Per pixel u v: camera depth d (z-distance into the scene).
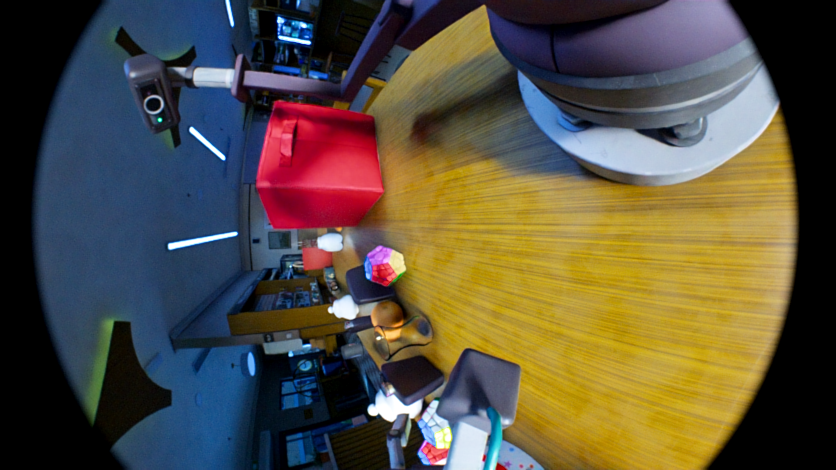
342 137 0.453
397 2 0.105
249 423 2.333
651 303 0.079
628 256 0.097
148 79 0.084
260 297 2.890
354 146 0.465
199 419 1.131
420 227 0.334
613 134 0.076
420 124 0.329
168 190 1.493
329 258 1.241
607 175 0.098
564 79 0.053
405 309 0.384
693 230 0.060
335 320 2.436
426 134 0.315
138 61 0.071
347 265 0.839
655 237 0.081
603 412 0.087
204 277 2.356
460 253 0.253
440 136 0.284
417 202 0.341
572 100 0.063
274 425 2.549
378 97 0.517
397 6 0.106
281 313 2.056
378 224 0.500
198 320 1.762
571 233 0.136
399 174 0.398
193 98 1.680
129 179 0.855
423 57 0.315
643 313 0.083
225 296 2.708
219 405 1.688
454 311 0.261
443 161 0.280
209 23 1.364
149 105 0.101
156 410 0.590
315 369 4.609
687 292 0.060
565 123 0.098
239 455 1.477
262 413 2.751
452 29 0.241
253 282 2.895
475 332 0.225
